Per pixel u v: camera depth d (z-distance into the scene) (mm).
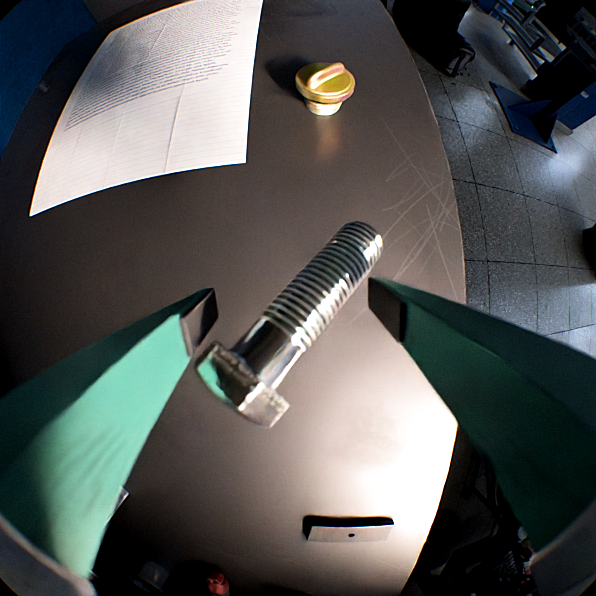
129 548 208
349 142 215
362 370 212
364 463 211
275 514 210
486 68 1075
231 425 212
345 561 209
